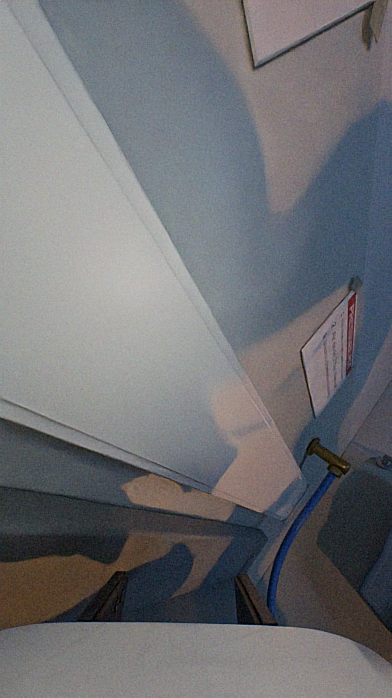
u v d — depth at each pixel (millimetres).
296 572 452
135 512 117
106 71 55
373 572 362
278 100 88
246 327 128
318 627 384
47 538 74
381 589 347
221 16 66
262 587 465
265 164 95
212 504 186
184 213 81
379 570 360
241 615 69
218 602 200
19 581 73
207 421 93
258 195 99
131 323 56
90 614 54
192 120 71
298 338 174
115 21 53
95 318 50
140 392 66
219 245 95
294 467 212
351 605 381
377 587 350
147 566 122
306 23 80
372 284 236
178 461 90
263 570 460
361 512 462
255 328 133
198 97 70
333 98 105
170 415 77
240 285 112
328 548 450
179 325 66
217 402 92
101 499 106
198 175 79
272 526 361
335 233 151
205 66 68
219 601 203
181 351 70
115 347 56
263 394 171
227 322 116
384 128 142
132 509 117
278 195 106
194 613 168
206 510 183
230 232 96
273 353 158
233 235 98
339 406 348
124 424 66
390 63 122
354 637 356
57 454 84
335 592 402
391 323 365
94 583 99
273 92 85
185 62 64
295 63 86
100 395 58
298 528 260
